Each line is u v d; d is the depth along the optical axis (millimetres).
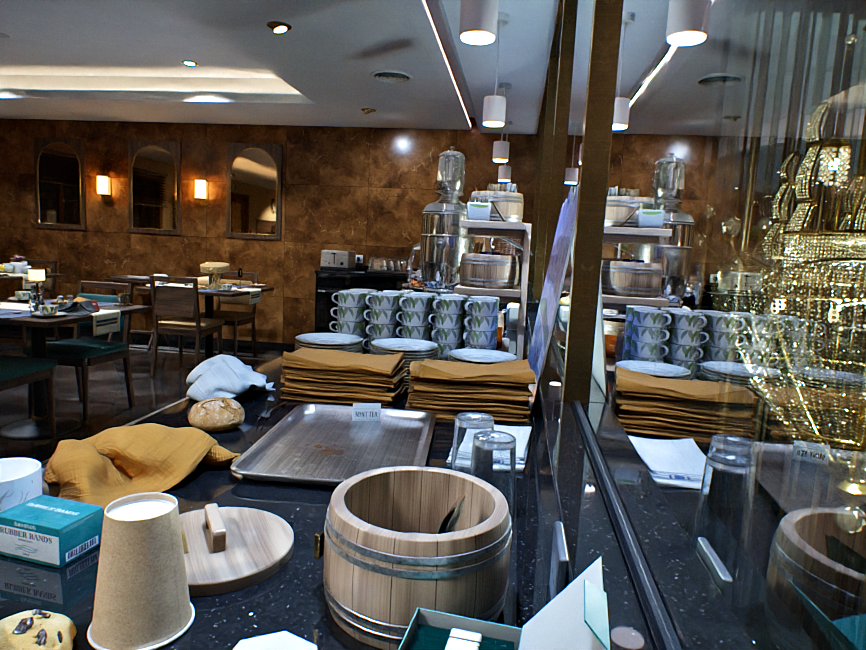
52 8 3935
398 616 526
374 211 6276
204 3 3088
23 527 648
